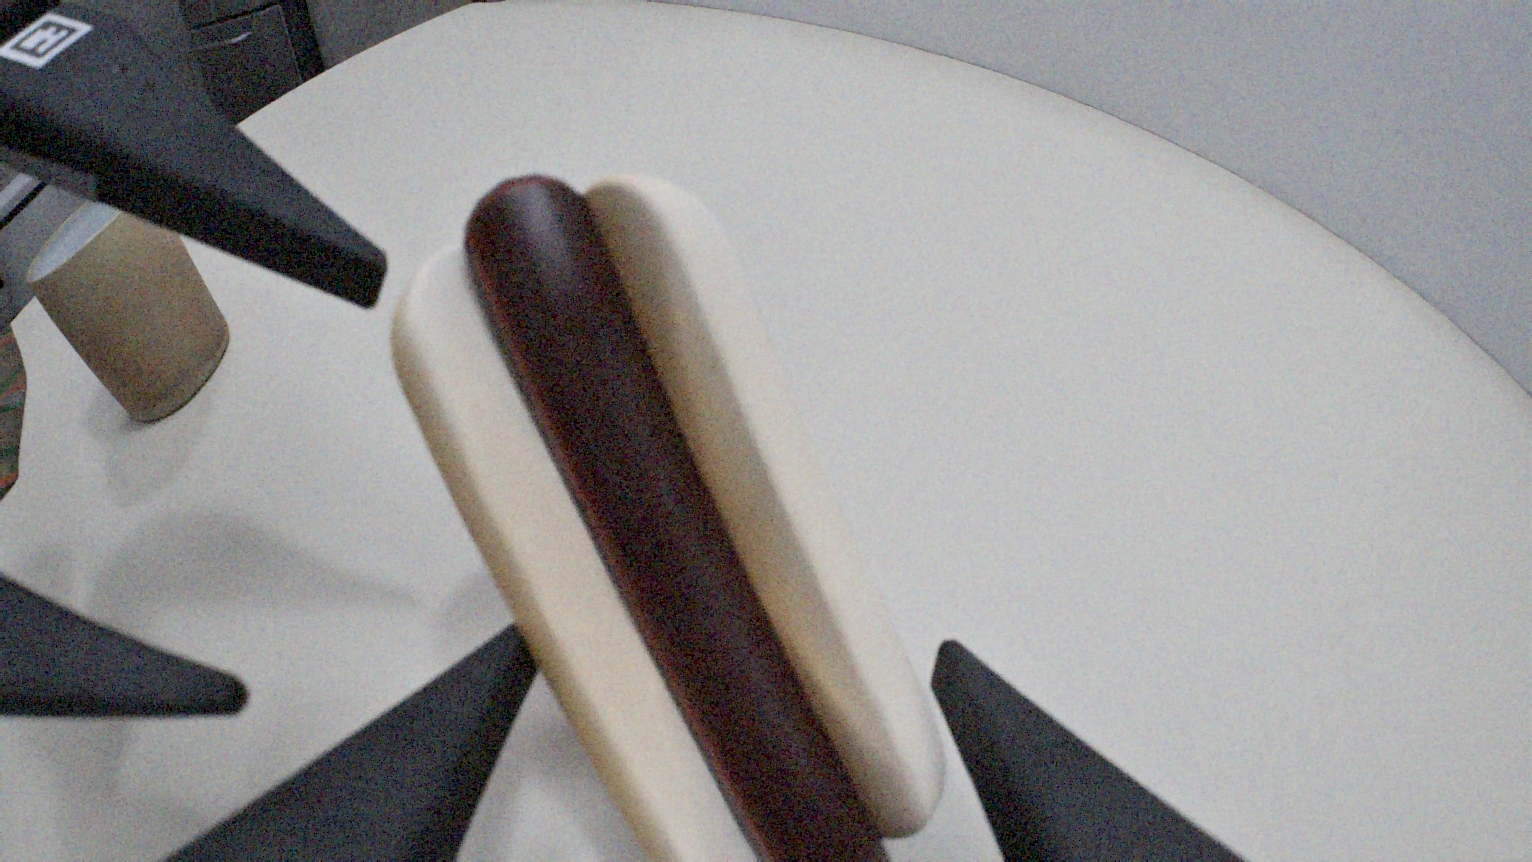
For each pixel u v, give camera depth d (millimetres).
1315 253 351
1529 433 258
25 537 161
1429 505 209
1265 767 144
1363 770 135
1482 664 149
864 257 284
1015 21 431
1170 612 180
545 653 95
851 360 243
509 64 451
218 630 158
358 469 203
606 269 93
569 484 98
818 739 101
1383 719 146
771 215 302
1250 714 156
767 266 276
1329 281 328
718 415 98
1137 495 209
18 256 675
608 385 93
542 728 156
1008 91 446
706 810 97
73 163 55
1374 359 279
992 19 440
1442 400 264
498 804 141
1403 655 161
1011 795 79
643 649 103
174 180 67
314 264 88
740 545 106
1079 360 250
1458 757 126
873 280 273
